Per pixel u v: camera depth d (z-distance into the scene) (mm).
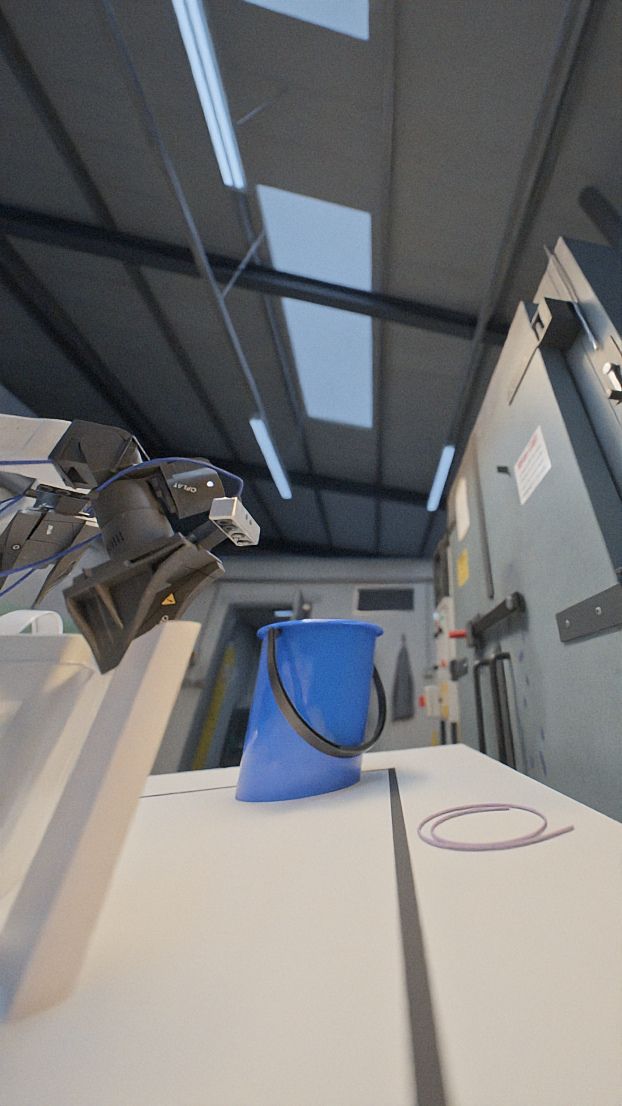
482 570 1333
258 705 613
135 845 388
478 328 2724
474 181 2798
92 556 3313
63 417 5365
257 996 170
